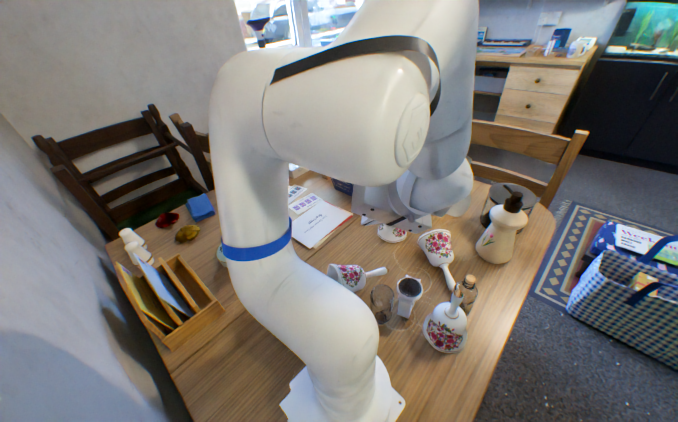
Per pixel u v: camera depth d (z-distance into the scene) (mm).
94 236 940
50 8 944
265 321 263
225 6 1330
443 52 155
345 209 788
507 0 2336
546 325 1193
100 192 1247
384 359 461
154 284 489
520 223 514
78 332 363
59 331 322
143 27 1139
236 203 239
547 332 1169
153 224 812
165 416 433
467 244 645
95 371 334
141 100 1228
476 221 703
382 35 137
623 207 1724
